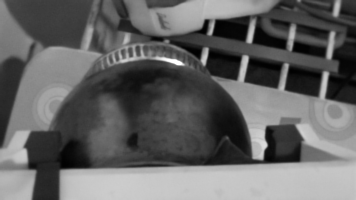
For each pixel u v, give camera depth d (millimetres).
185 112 186
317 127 482
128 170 139
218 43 522
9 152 168
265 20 895
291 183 131
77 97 197
